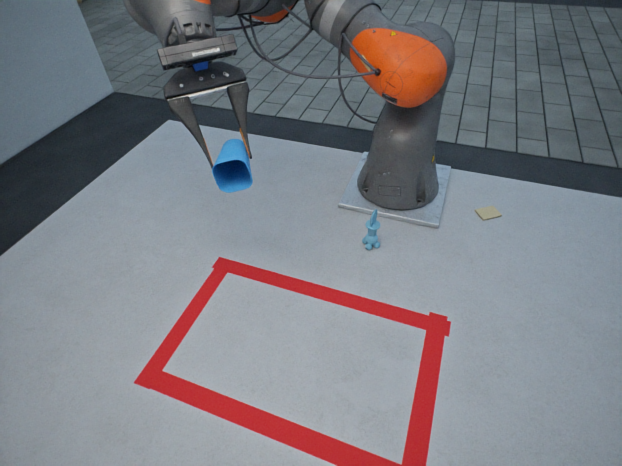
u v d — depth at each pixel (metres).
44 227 1.119
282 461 0.670
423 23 0.868
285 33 4.491
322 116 3.082
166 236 1.074
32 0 2.724
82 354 0.828
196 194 1.202
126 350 0.831
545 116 2.962
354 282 0.938
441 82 0.871
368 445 0.683
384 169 1.052
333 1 0.890
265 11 0.927
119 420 0.729
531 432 0.688
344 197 1.141
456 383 0.755
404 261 0.979
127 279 0.971
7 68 2.668
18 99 2.779
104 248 1.050
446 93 3.283
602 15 4.531
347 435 0.696
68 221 1.134
